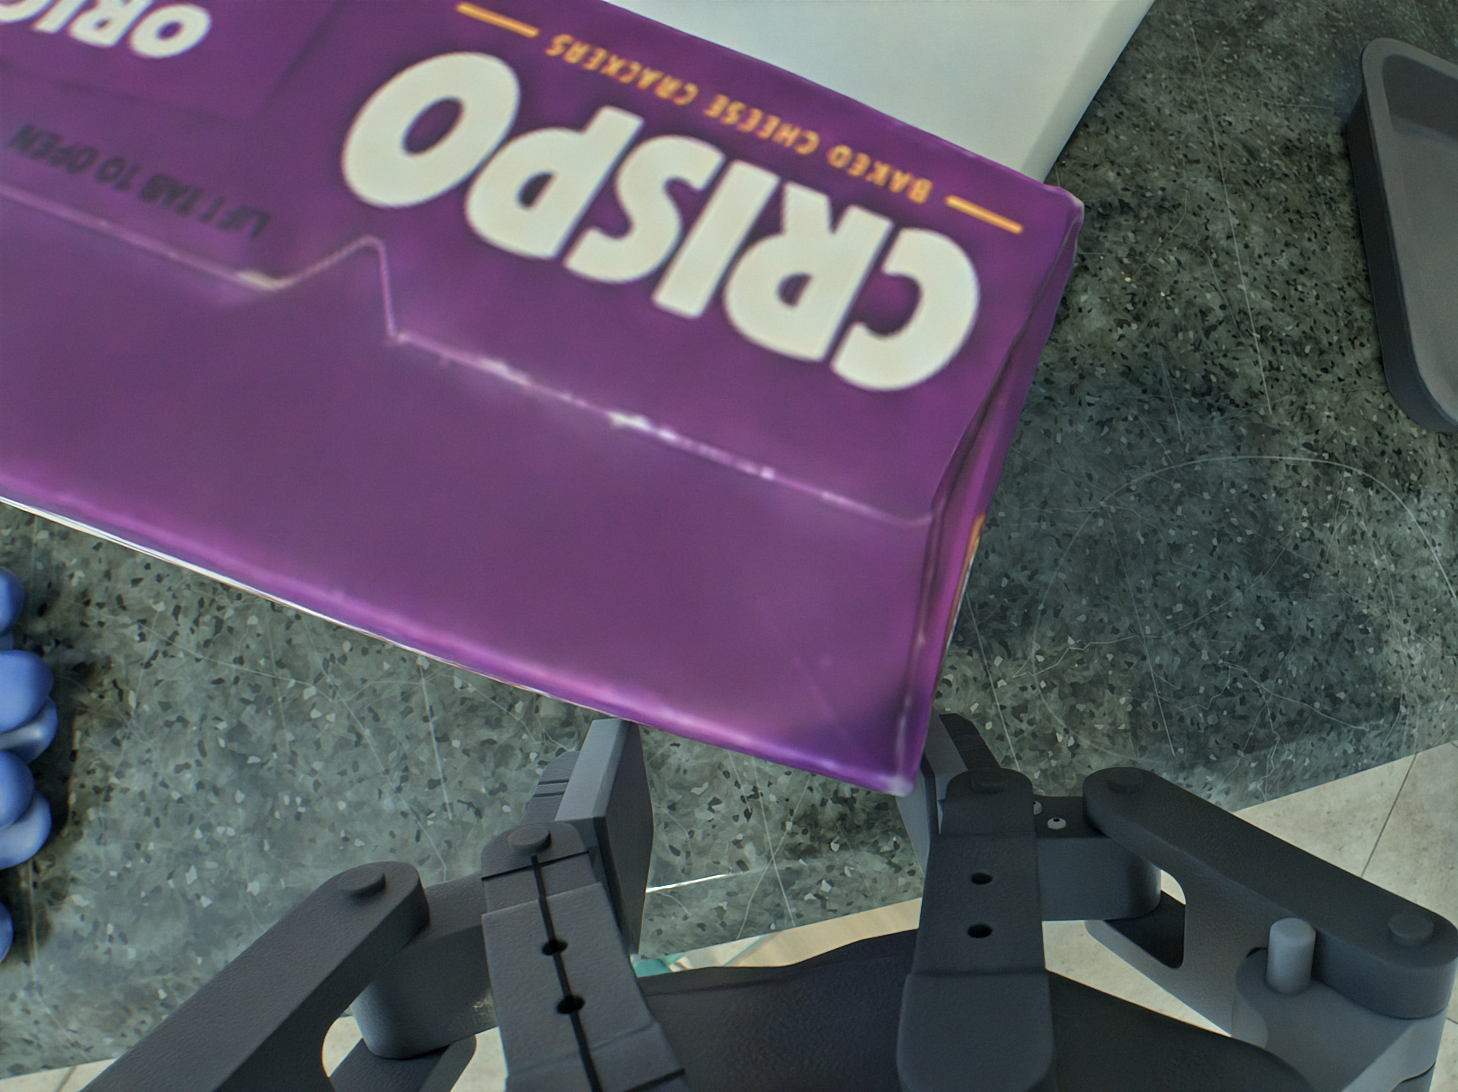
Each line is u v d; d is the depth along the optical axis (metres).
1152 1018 0.071
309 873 0.137
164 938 0.110
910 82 0.203
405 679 0.163
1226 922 0.095
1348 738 0.337
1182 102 0.362
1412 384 0.364
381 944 0.053
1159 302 0.331
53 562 0.107
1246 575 0.325
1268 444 0.345
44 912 0.093
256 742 0.135
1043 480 0.288
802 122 0.064
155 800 0.115
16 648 0.098
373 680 0.157
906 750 0.060
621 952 0.056
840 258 0.064
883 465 0.062
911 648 0.061
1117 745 0.281
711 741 0.055
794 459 0.059
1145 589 0.301
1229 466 0.332
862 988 0.067
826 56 0.185
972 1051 0.054
